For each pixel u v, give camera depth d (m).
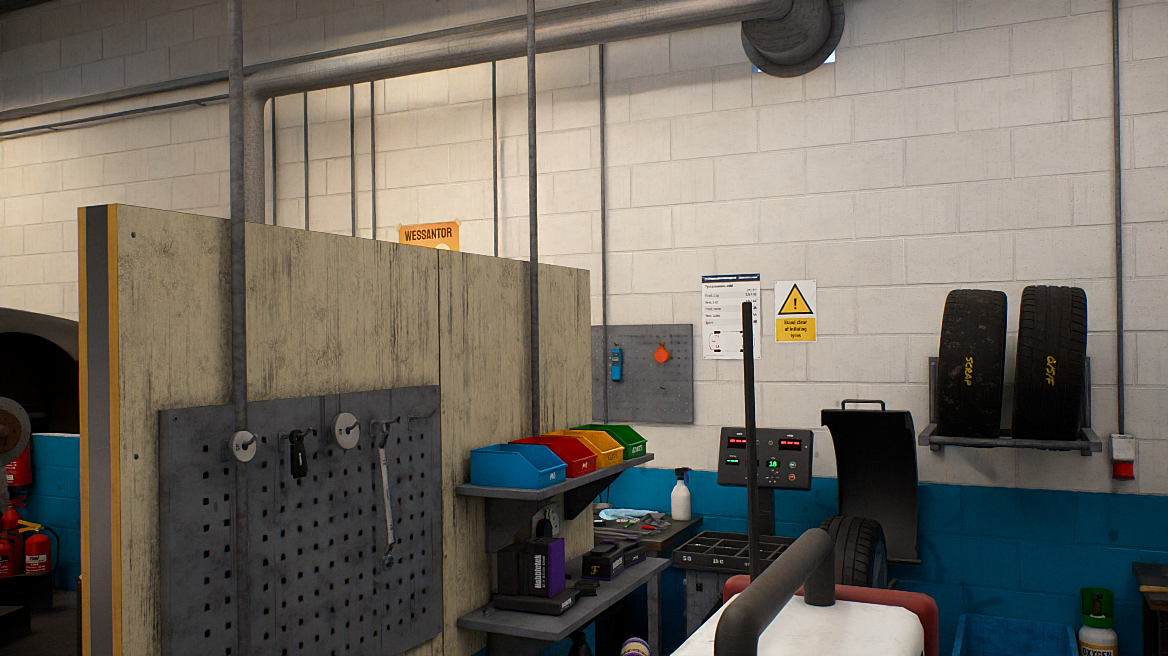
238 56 1.372
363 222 5.532
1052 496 3.943
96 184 6.558
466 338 1.986
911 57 4.184
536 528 2.160
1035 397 3.388
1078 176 3.898
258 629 1.405
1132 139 3.814
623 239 4.800
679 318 4.669
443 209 5.283
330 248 1.594
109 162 6.498
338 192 5.614
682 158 4.658
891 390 4.226
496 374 2.098
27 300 6.892
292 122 5.769
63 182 6.712
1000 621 3.982
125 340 1.225
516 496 1.872
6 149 6.995
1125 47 3.821
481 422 2.037
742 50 4.523
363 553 1.633
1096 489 3.871
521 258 5.067
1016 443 3.508
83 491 1.246
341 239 1.621
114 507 1.220
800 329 4.400
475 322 2.020
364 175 5.528
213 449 1.331
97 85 6.550
